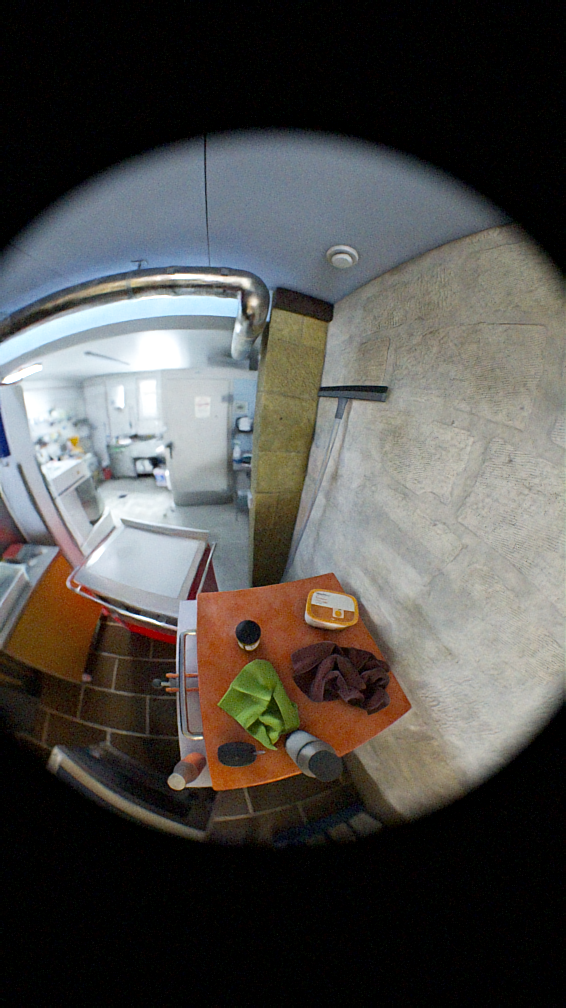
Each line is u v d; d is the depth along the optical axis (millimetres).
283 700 257
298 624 495
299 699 281
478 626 179
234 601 552
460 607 238
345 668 322
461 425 265
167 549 1005
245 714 232
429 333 270
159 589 750
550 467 89
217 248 270
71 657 456
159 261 271
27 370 715
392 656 391
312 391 859
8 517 496
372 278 342
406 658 336
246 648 378
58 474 997
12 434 405
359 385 550
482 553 220
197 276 321
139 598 671
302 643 435
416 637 330
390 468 493
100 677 560
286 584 641
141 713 471
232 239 237
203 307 528
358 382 589
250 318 471
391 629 424
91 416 2927
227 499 2990
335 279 406
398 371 405
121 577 739
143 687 647
